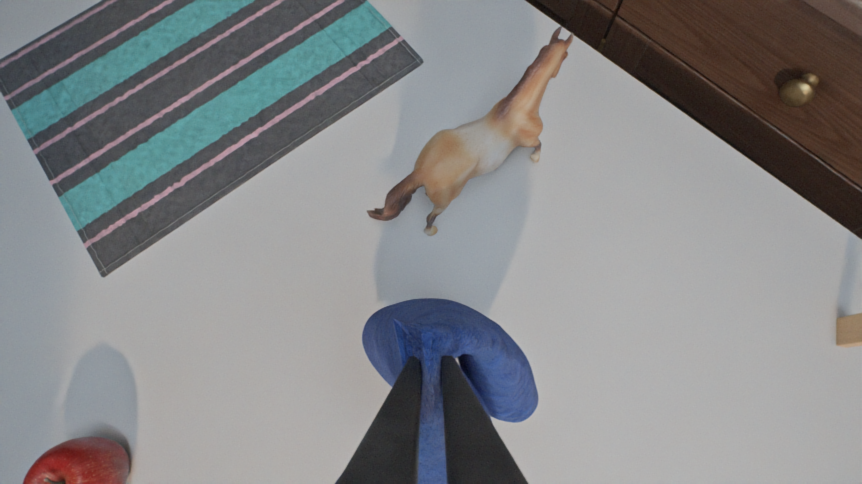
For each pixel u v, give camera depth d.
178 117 0.566
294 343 0.479
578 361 0.459
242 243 0.516
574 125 0.538
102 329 0.495
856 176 0.552
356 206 0.522
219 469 0.447
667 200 0.505
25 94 0.588
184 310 0.496
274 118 0.558
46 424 0.468
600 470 0.429
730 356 0.453
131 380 0.477
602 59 0.564
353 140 0.548
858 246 0.479
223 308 0.495
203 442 0.455
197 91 0.576
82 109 0.577
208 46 0.596
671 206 0.503
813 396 0.438
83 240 0.523
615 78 0.555
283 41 0.592
